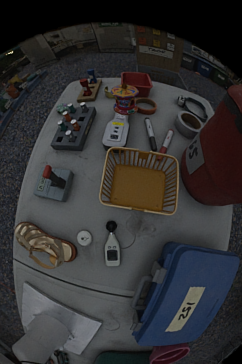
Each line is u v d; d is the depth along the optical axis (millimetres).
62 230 377
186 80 1090
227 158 132
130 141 369
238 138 86
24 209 404
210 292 187
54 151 404
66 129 367
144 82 367
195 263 202
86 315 342
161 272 231
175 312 196
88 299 351
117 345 318
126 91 247
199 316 182
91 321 327
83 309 350
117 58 1330
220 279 185
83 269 360
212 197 242
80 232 360
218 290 183
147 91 332
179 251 223
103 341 328
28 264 388
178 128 337
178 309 196
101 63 1352
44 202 393
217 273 189
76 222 373
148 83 324
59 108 394
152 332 198
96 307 345
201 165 214
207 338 751
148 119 349
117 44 1011
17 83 1150
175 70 520
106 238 358
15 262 398
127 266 344
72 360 330
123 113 328
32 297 362
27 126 1362
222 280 184
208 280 192
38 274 380
